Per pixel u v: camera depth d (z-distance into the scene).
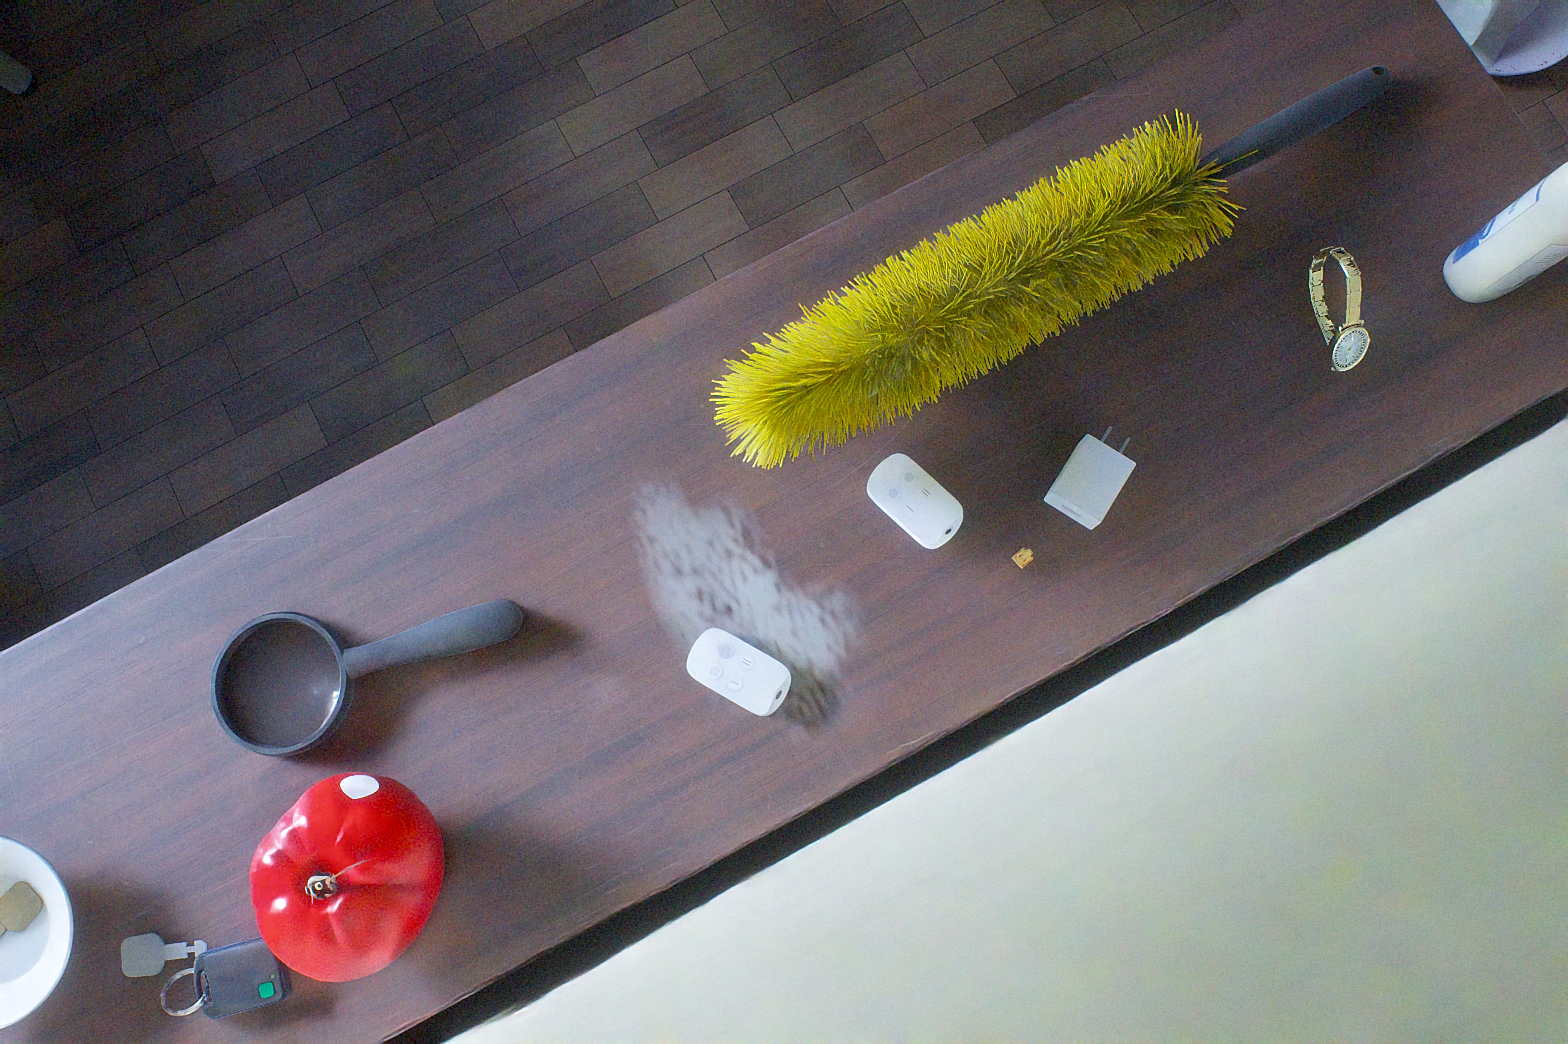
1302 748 0.252
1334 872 0.166
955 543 0.715
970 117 1.639
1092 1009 0.165
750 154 1.633
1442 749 0.195
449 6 1.681
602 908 0.678
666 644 0.705
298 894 0.618
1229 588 0.931
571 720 0.698
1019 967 0.206
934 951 0.253
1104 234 0.690
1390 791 0.188
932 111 1.642
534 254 1.609
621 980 0.517
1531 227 0.649
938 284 0.668
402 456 0.729
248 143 1.646
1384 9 0.778
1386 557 0.528
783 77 1.654
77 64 1.673
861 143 1.634
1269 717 0.308
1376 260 0.745
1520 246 0.664
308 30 1.678
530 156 1.636
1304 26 0.776
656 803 0.688
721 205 1.619
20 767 0.696
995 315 0.680
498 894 0.680
